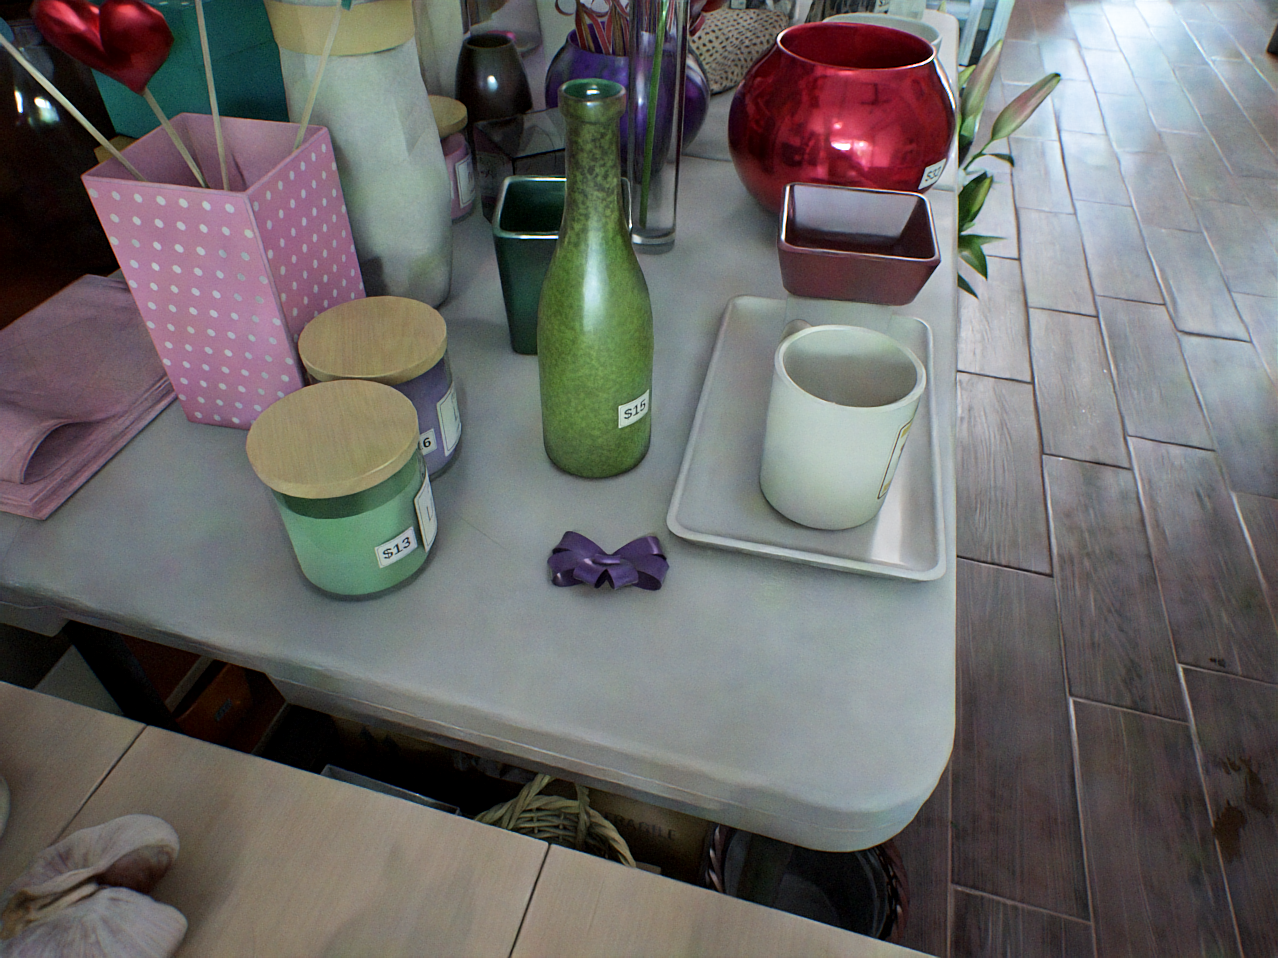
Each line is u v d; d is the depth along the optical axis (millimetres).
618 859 779
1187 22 3862
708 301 614
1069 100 3076
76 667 805
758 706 370
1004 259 2195
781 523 443
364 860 308
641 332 421
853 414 382
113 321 546
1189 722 1213
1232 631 1330
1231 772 1155
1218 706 1230
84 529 437
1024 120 1444
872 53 700
